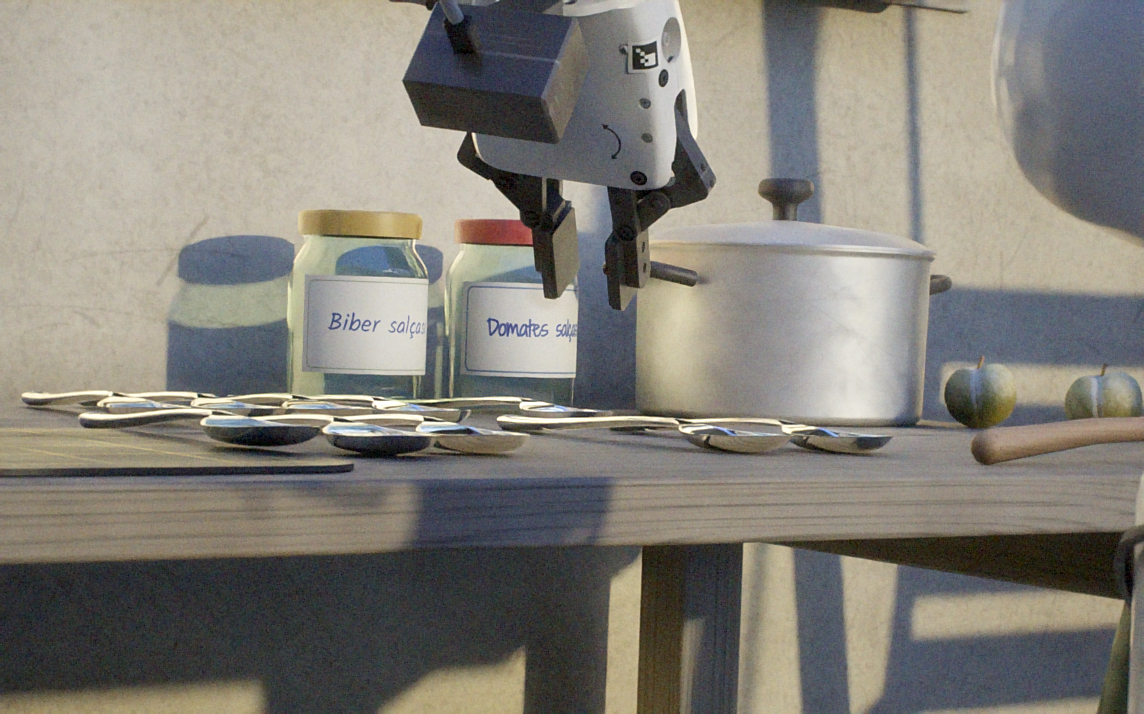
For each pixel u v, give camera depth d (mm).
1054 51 631
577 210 1657
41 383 1447
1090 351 1938
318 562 1557
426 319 1461
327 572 1561
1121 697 1652
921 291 1526
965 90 1852
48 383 1450
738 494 989
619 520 956
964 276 1859
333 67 1548
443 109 1028
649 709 1607
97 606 1473
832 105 1780
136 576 1487
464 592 1619
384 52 1569
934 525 1050
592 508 949
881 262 1491
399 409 1338
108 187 1466
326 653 1562
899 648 1837
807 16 1763
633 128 1101
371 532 894
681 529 973
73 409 1373
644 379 1541
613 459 1071
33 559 822
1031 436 1140
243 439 985
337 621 1566
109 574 1477
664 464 1048
